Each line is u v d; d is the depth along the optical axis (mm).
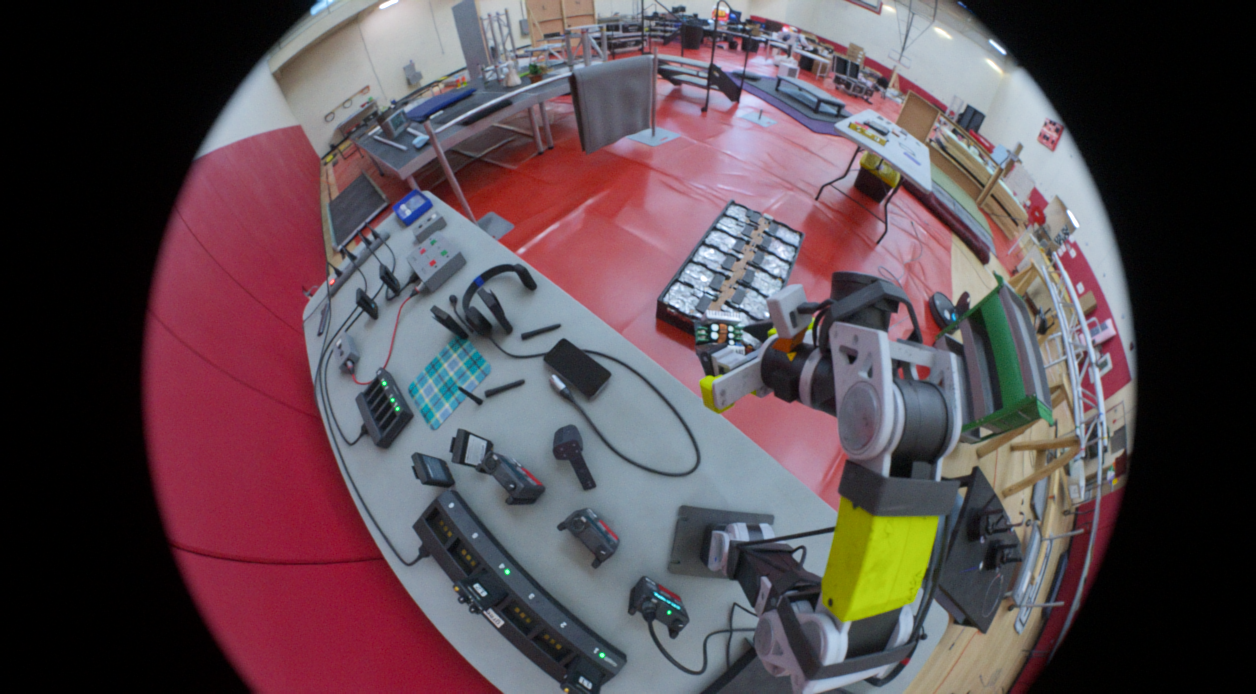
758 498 526
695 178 1979
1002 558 556
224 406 257
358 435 564
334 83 2410
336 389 609
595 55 4066
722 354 293
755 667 365
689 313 1356
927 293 1647
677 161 2076
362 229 2011
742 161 2113
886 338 134
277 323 694
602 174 2002
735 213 1631
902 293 155
